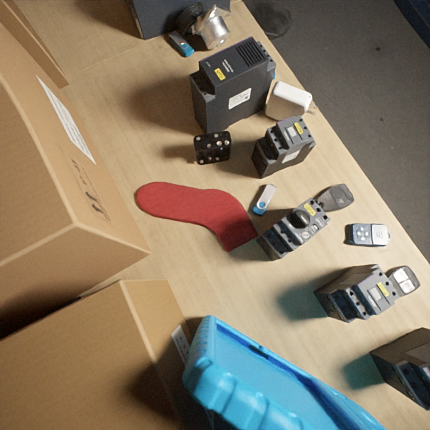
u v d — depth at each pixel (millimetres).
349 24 1447
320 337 427
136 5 479
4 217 207
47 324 218
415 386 359
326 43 1421
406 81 1376
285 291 441
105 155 488
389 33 1434
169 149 493
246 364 311
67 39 540
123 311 222
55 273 280
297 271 449
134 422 205
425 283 448
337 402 316
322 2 1474
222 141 438
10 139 221
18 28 415
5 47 304
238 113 477
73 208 216
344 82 1371
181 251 453
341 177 487
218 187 479
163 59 535
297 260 453
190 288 440
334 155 496
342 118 1326
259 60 389
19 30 416
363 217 471
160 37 546
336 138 504
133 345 216
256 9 1460
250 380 258
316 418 263
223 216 461
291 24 1444
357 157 1281
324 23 1447
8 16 403
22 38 424
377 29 1440
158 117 507
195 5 490
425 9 1405
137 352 215
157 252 452
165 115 508
